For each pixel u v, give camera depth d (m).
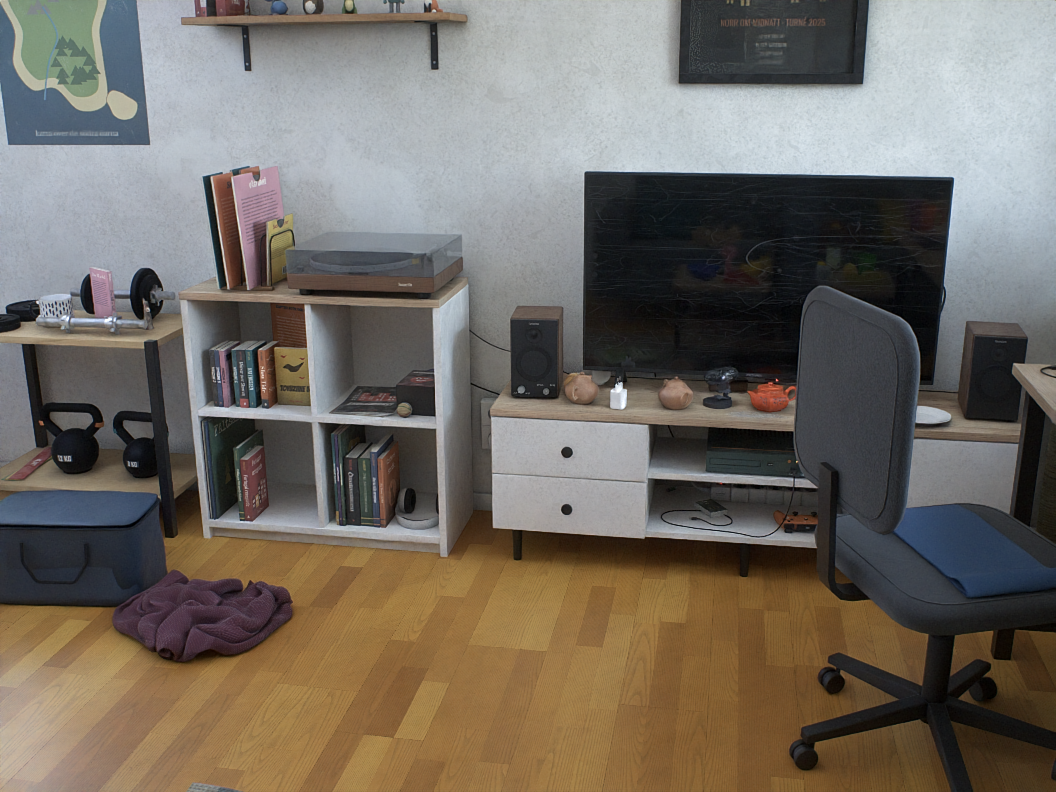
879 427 1.919
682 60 3.071
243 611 2.871
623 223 3.039
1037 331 3.130
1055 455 3.082
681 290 3.064
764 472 3.013
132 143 3.458
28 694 2.556
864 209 2.913
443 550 3.256
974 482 2.867
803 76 3.026
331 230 3.424
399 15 2.990
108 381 3.722
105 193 3.524
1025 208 3.041
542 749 2.350
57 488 3.420
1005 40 2.927
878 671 2.441
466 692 2.564
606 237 3.058
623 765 2.294
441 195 3.329
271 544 3.351
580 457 3.045
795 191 2.931
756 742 2.367
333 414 3.223
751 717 2.458
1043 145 2.985
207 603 2.835
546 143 3.227
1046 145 2.984
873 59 3.001
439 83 3.232
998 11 2.910
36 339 3.280
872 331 1.927
